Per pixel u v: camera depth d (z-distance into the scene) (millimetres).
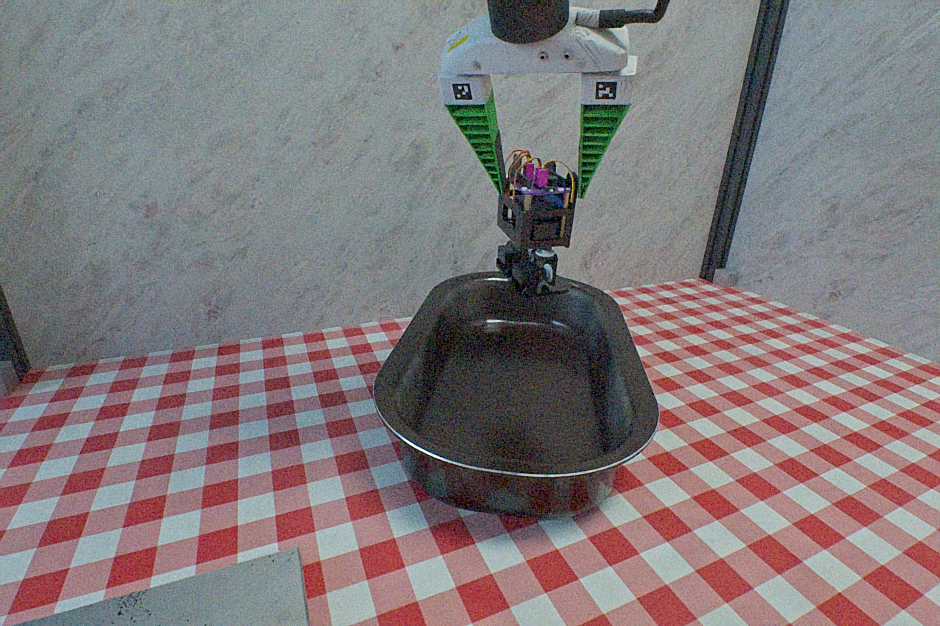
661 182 761
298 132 525
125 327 528
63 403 448
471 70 316
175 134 479
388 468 384
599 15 279
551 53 292
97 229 482
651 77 680
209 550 306
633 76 300
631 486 374
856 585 294
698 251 857
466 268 677
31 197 450
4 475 357
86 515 326
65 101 434
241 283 561
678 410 475
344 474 376
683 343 619
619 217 753
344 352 566
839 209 672
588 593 287
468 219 649
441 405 464
